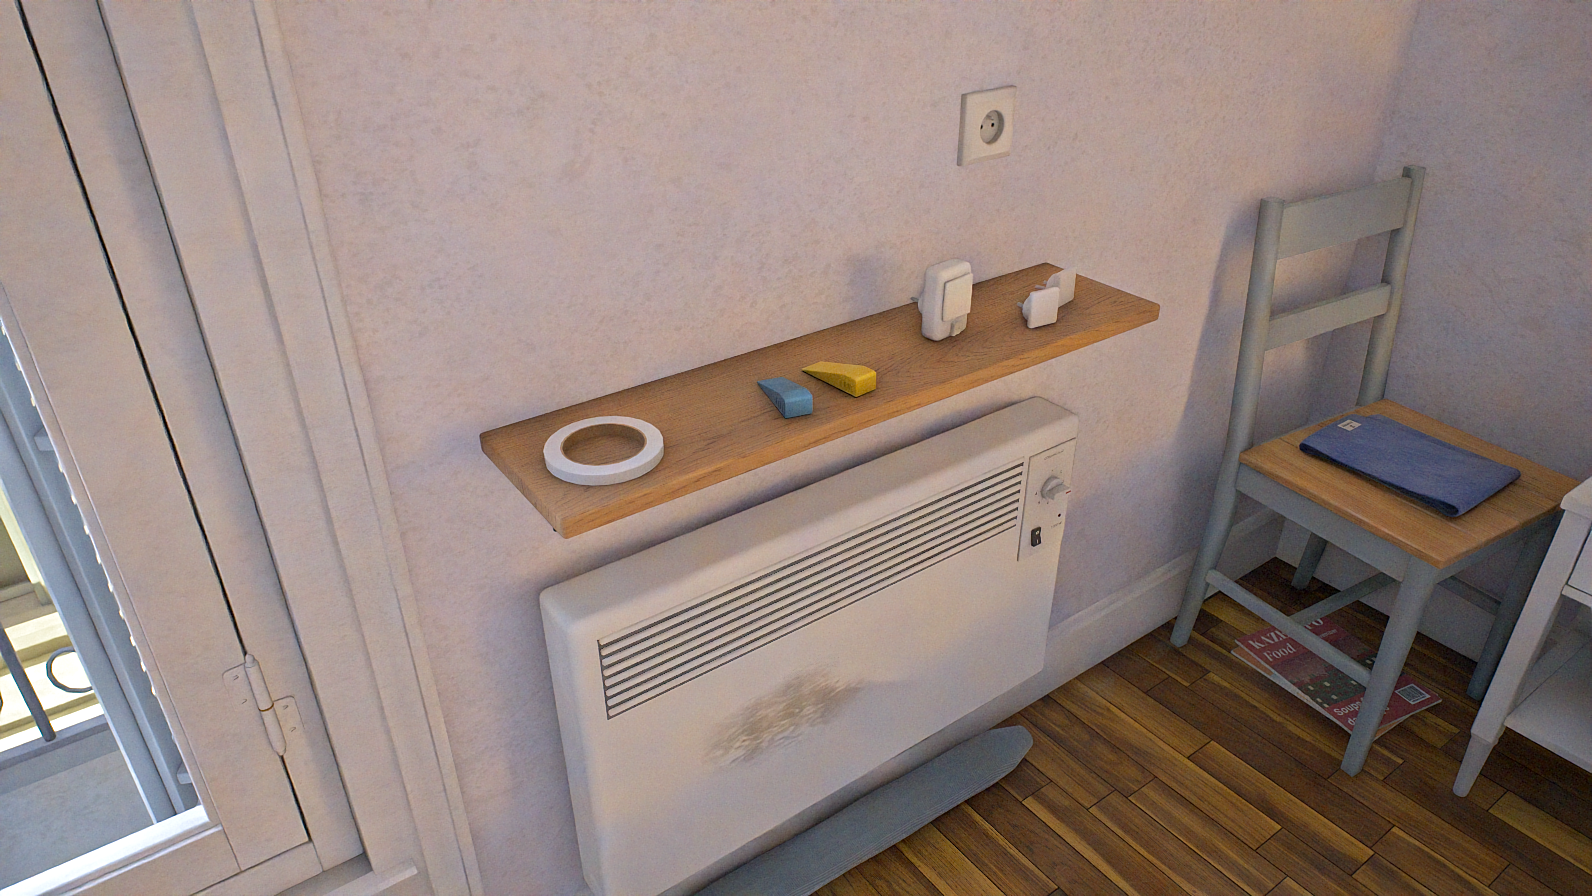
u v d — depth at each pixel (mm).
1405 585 1552
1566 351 1708
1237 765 1753
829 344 1196
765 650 1233
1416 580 1534
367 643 1028
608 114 969
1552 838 1623
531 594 1142
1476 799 1690
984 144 1249
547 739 1243
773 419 1043
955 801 1644
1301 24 1553
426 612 1072
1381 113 1796
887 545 1283
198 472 913
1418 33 1745
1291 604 2119
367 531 977
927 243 1280
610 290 1046
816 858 1520
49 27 732
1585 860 1588
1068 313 1270
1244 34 1482
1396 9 1690
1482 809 1672
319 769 1109
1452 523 1566
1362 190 1687
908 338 1210
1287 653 1974
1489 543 1541
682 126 1019
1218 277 1701
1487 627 1933
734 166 1073
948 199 1271
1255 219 1696
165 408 876
